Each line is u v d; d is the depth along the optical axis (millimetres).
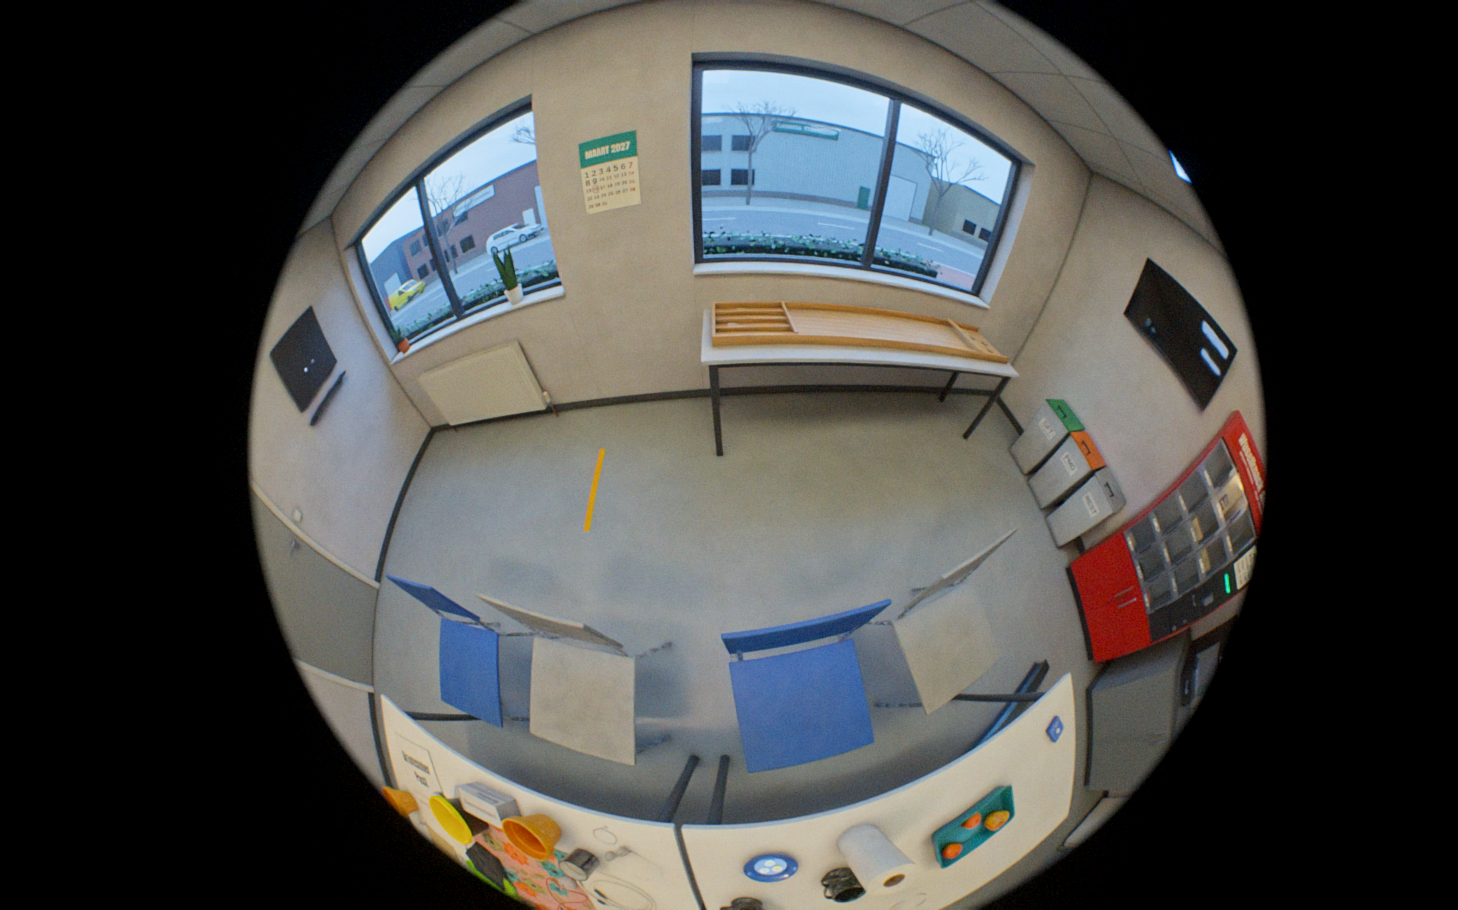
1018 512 1623
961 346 1515
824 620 561
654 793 632
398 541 1086
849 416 2111
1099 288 916
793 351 1304
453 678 482
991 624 1156
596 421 1973
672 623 1209
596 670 694
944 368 1390
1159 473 623
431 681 600
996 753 310
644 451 1827
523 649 979
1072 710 290
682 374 1981
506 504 1490
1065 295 1292
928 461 1885
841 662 771
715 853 202
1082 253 939
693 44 347
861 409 2168
